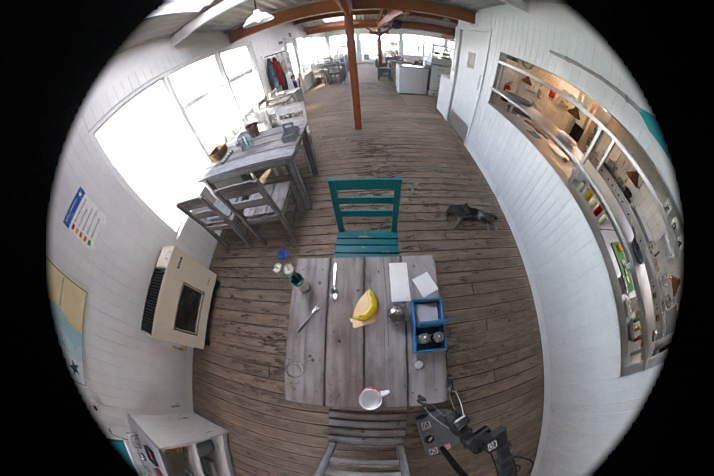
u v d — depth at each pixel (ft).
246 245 6.421
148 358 2.459
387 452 3.135
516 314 4.656
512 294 4.979
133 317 2.351
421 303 2.652
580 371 2.105
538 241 4.643
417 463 2.850
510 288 5.080
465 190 7.162
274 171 7.954
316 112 12.003
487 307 4.892
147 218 3.143
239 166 4.876
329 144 9.260
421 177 7.596
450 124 10.271
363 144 9.033
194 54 2.544
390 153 8.516
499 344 4.311
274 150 5.058
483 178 7.544
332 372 2.305
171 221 7.717
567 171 3.717
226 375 4.168
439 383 2.129
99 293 1.281
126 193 2.215
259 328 4.956
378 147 8.826
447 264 5.655
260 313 5.278
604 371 1.275
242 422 3.436
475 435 1.168
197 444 1.986
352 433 2.494
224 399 3.752
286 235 6.508
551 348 3.540
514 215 5.847
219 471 1.912
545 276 4.305
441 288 5.306
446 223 6.391
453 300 5.104
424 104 12.090
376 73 19.304
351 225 6.540
